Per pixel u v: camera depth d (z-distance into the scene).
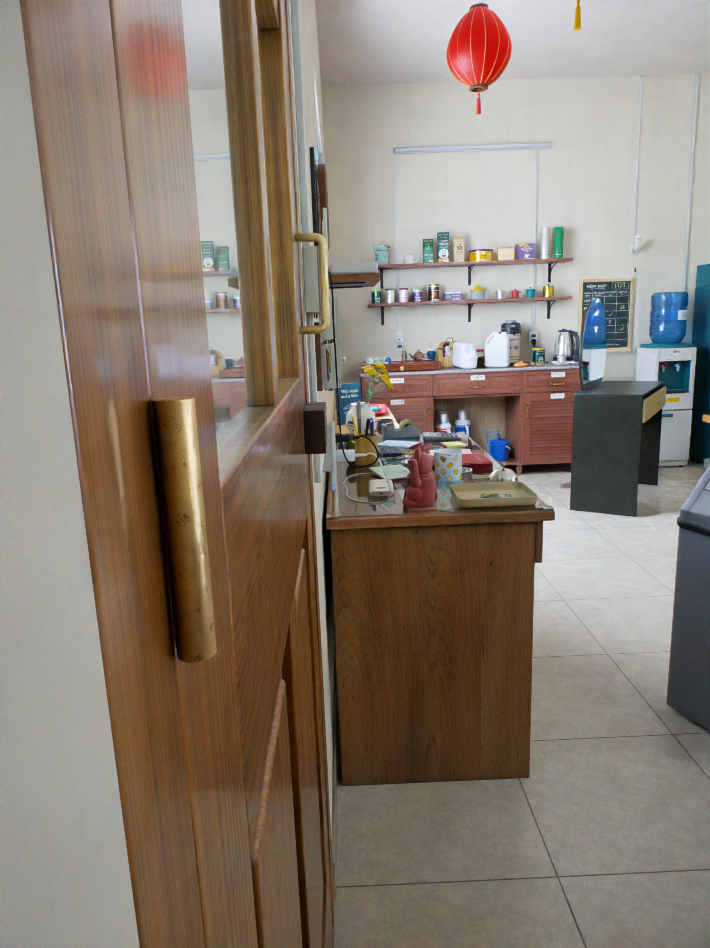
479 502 1.672
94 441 0.167
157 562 0.218
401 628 1.728
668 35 4.438
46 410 0.143
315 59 3.233
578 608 2.882
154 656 0.210
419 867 1.544
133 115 0.214
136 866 0.185
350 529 1.669
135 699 0.190
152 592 0.211
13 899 0.121
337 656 1.742
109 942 0.166
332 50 4.487
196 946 0.248
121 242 0.194
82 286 0.163
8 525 0.125
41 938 0.131
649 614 2.798
